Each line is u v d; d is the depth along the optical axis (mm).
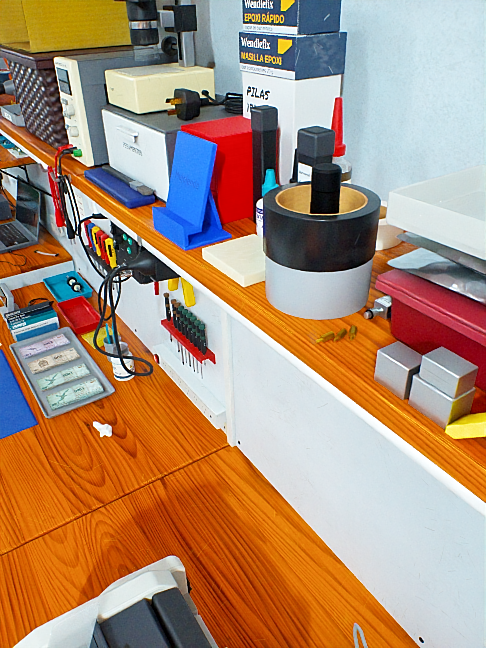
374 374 410
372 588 1047
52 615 1038
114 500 1275
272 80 653
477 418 346
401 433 390
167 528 1198
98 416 1517
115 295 1923
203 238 638
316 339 462
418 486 834
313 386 1000
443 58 598
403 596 964
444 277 400
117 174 812
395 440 426
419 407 379
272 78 652
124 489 1294
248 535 1178
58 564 1130
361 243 457
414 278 431
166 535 1183
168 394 1591
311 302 480
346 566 1107
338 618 1019
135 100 759
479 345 383
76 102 849
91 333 1861
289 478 1203
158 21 768
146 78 751
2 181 3326
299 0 584
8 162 2067
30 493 1291
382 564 990
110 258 1709
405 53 637
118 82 788
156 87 764
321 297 476
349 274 469
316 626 1008
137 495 1278
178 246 633
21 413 1533
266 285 516
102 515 1232
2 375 1687
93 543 1171
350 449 961
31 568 1124
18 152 2113
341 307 484
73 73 827
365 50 685
